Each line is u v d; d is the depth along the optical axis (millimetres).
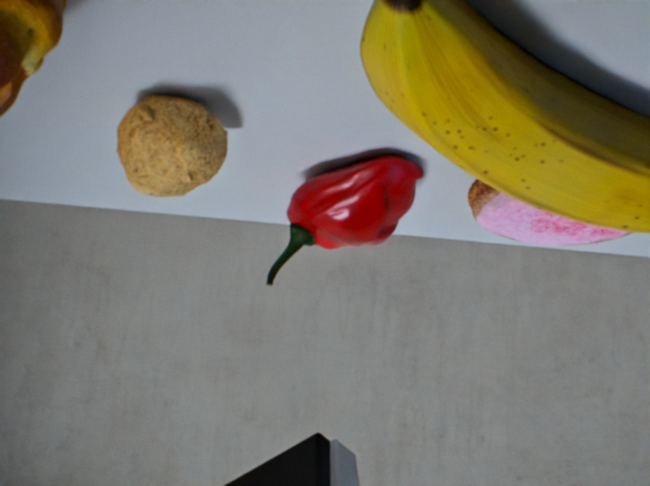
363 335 1164
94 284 1125
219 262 1157
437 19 297
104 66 366
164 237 1153
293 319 1155
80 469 1072
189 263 1151
